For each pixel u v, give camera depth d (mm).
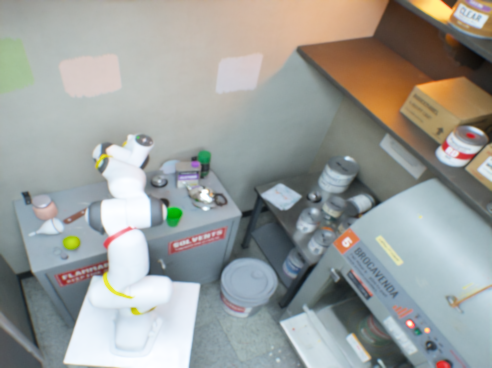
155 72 1728
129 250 1221
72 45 1490
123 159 1570
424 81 1829
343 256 1708
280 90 2128
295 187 2447
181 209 2099
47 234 1920
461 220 1456
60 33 1436
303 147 2678
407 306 1493
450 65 1747
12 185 1945
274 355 2516
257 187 2413
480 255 1383
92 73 1616
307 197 2393
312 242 2109
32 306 2552
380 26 2002
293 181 2479
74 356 1546
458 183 1412
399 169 2195
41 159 1882
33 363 2110
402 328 1519
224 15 1634
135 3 1452
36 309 2542
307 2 1740
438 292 1409
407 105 1615
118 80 1689
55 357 2369
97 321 1644
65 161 1950
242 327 2608
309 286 2070
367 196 2323
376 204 2409
